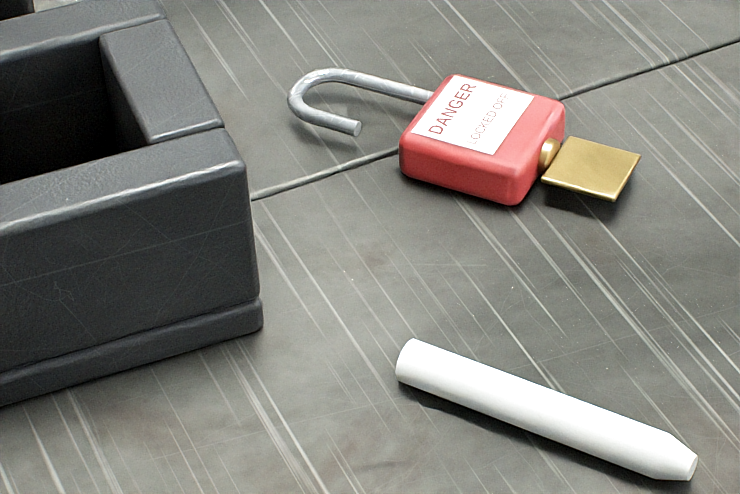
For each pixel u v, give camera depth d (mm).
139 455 462
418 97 554
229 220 463
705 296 497
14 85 499
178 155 456
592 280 503
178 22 605
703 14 596
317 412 471
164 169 453
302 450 461
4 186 450
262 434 466
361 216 528
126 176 451
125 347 478
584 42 587
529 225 522
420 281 506
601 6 601
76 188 448
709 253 510
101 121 517
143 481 455
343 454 459
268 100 571
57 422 472
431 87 572
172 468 458
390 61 583
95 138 520
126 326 473
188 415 472
